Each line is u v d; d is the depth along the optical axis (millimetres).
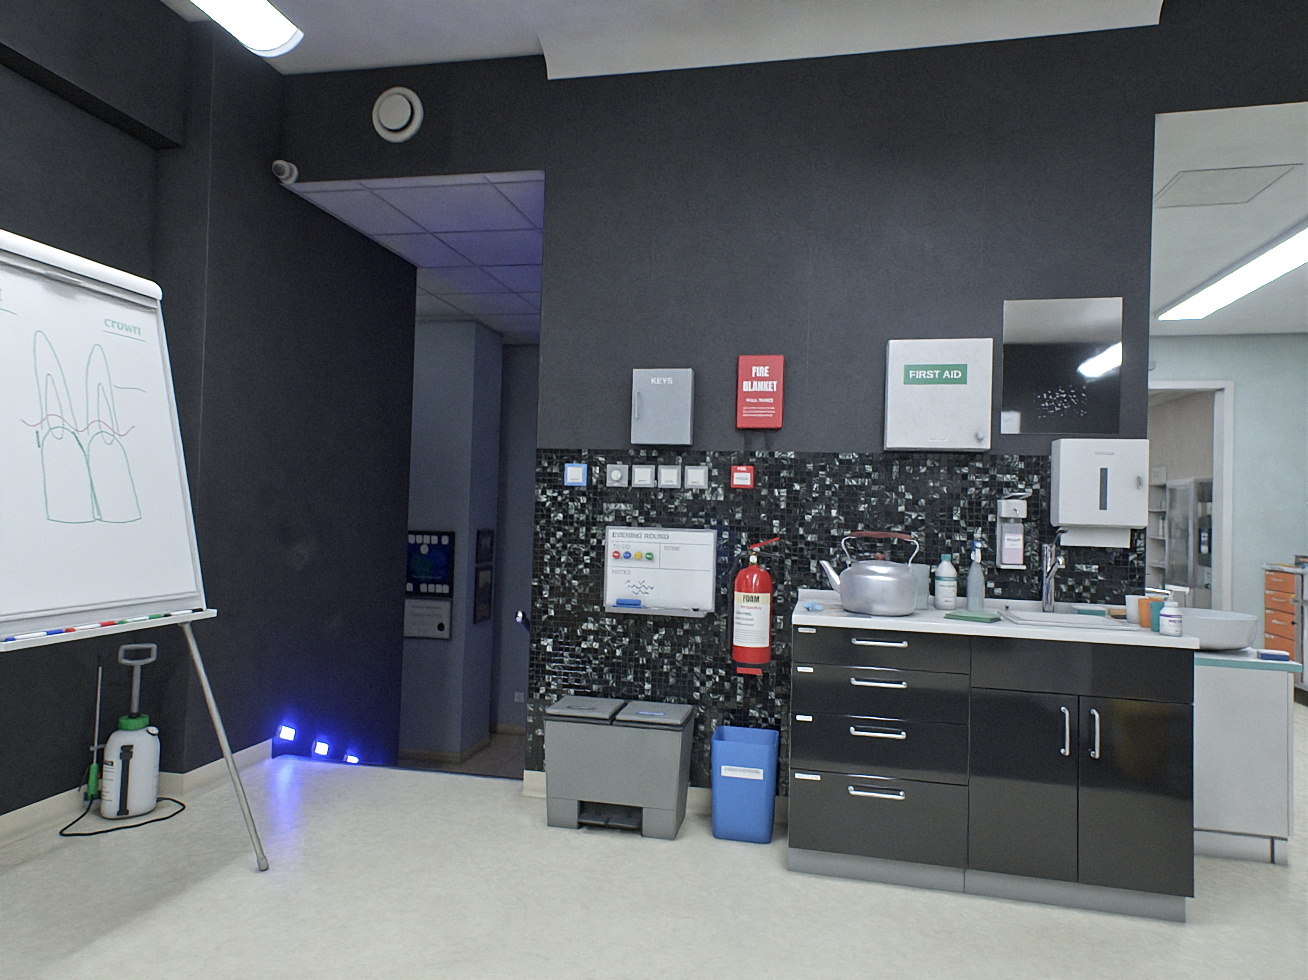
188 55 3450
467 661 6515
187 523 2645
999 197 3179
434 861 2827
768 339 3343
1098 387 3083
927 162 3237
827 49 3324
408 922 2418
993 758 2650
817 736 2763
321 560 4200
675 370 3339
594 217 3511
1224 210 4008
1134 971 2295
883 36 3268
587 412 3491
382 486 4747
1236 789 3101
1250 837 3088
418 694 6513
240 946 2276
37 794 3027
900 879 2758
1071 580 3081
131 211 3351
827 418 3285
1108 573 3057
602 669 3440
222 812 3225
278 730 3900
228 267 3523
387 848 2923
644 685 3402
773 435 3327
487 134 3623
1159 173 3602
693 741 3352
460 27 3408
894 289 3248
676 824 3087
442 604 6474
